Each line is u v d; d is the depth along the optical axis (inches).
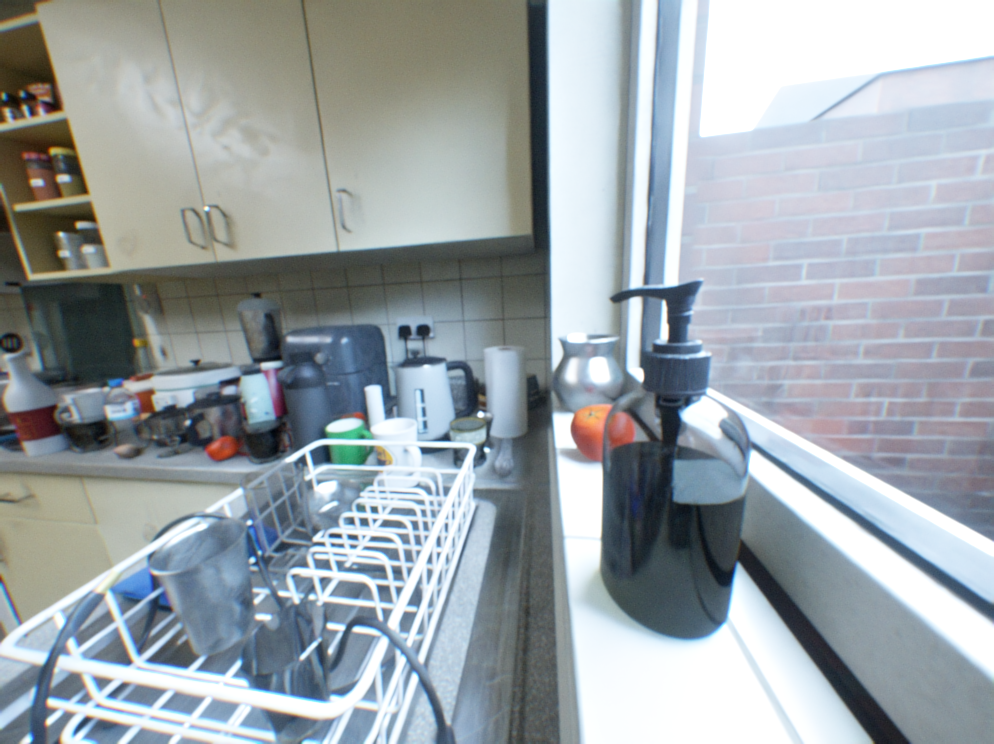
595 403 18.45
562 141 20.94
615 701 5.63
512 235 31.52
